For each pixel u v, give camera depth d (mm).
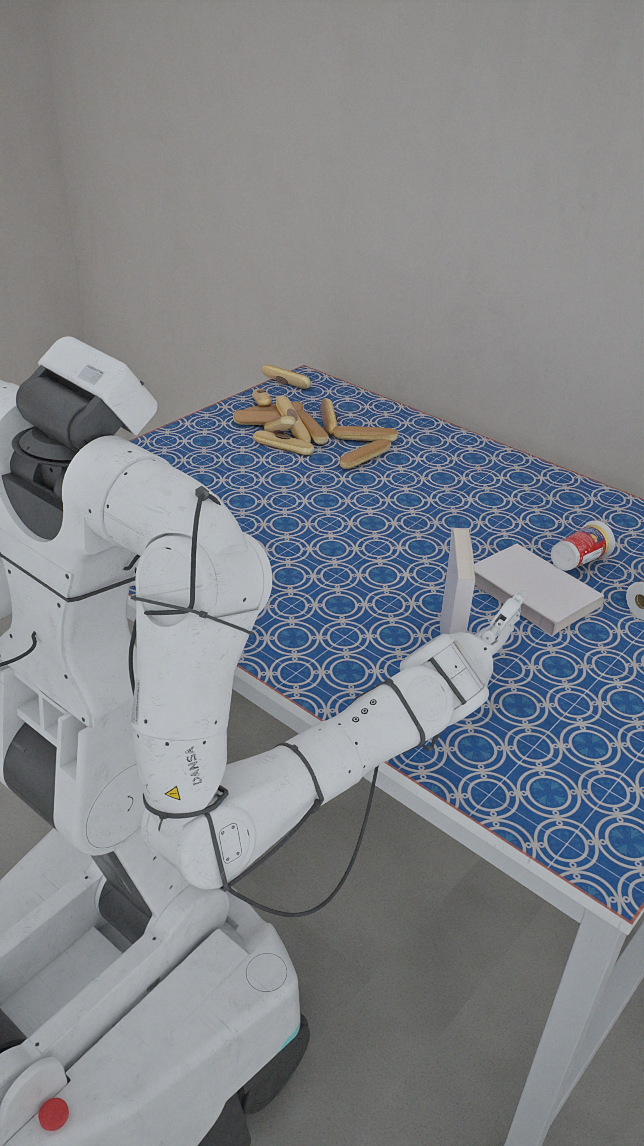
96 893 1513
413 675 1071
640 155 1611
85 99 2520
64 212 2780
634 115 1589
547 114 1689
